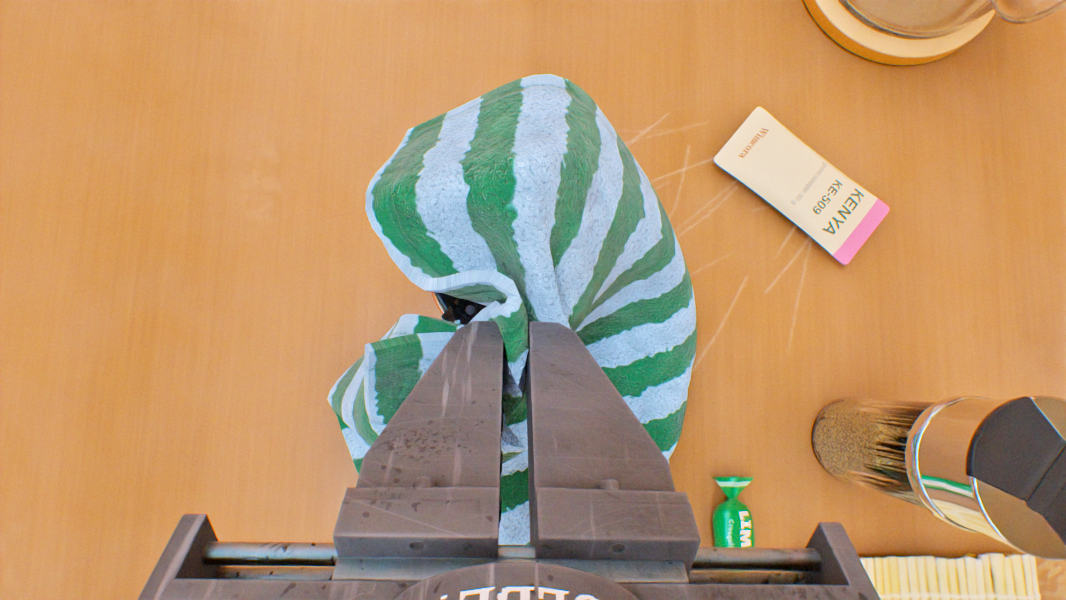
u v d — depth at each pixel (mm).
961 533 294
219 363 301
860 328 307
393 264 308
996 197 316
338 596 116
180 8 325
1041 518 185
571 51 324
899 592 281
